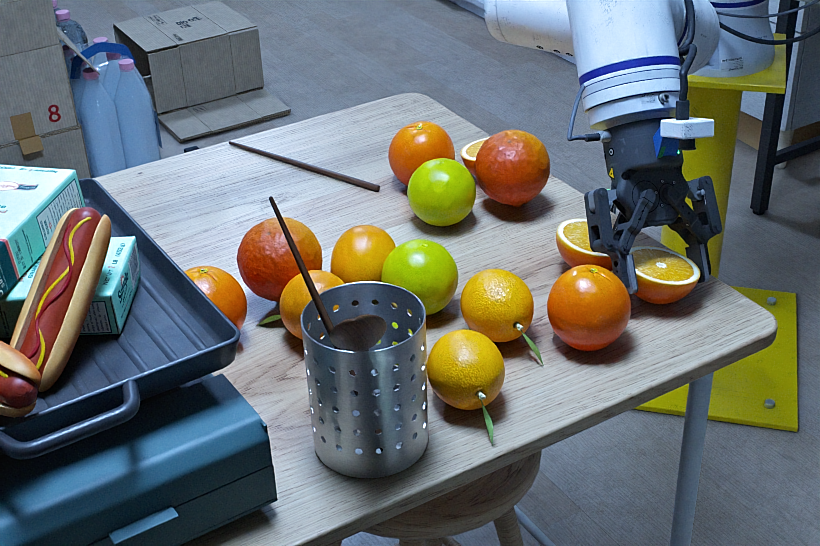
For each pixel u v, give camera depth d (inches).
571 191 53.95
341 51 144.85
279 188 55.02
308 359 36.66
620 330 42.49
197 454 34.22
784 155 106.06
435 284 44.10
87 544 33.06
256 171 56.55
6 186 38.27
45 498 32.48
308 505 37.06
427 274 44.01
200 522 35.15
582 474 79.29
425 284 44.01
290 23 153.61
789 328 91.99
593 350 42.99
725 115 78.61
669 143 43.94
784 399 84.63
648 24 44.06
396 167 53.41
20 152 107.36
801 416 83.73
